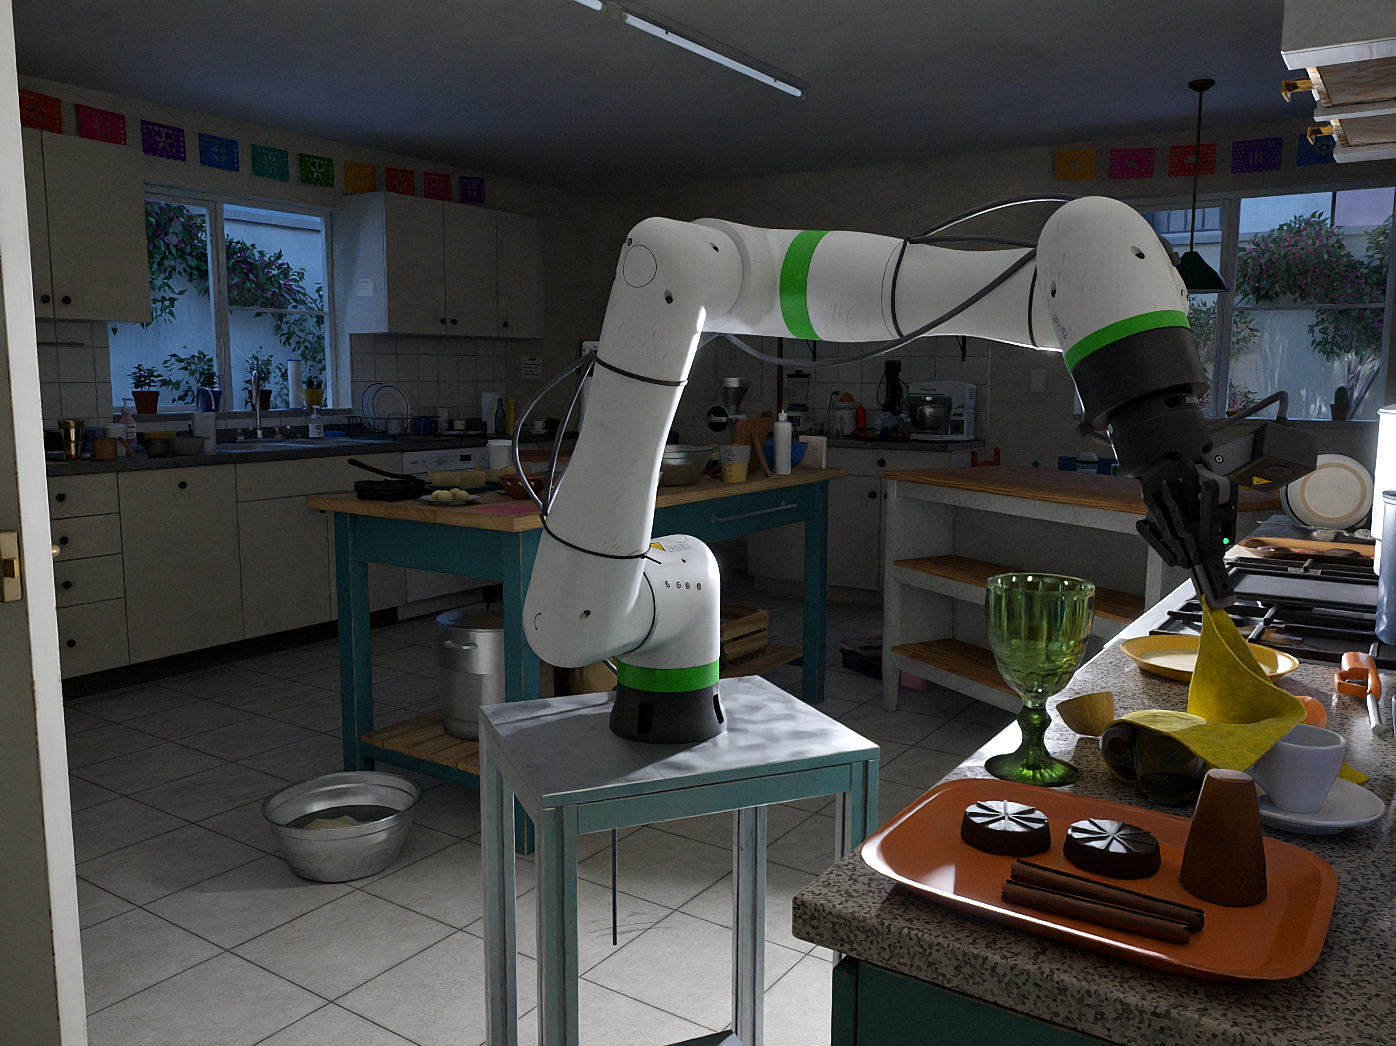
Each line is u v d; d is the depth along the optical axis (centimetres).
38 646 133.7
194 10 360.3
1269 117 502.0
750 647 406.9
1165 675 124.6
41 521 133.1
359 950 240.2
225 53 408.8
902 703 422.4
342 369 584.6
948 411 609.7
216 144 508.3
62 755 137.4
